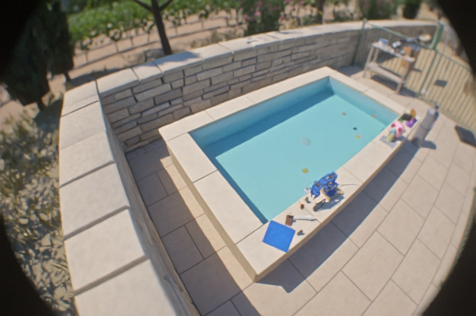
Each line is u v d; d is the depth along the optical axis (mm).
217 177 1775
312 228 1427
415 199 2095
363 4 7698
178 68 2461
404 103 3611
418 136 2643
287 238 1379
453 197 2044
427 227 1825
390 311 1316
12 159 2581
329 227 1951
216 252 1815
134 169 2524
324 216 1490
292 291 1553
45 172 2480
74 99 1994
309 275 1639
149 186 2341
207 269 1703
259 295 1543
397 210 2020
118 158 1727
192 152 1991
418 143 2688
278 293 1547
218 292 1564
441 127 3083
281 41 3150
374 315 1322
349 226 1942
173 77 2508
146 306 736
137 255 896
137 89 2319
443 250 1603
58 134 2906
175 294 1059
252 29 5392
